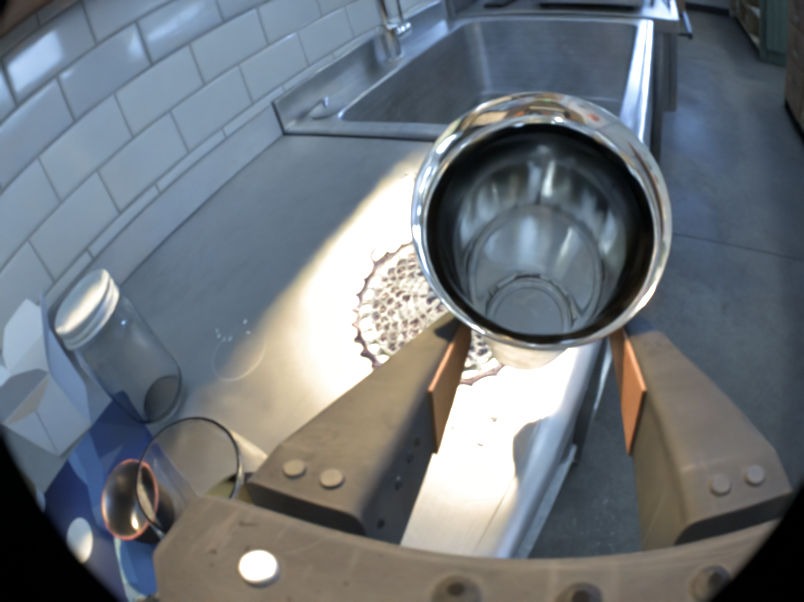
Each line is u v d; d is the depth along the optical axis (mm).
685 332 1158
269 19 680
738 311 1121
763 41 2417
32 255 380
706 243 1398
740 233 1365
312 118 764
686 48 2967
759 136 1793
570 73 1002
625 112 510
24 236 366
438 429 98
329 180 563
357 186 531
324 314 374
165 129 555
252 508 52
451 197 155
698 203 1574
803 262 1117
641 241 126
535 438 240
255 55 675
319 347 345
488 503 214
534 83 1078
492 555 189
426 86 959
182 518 50
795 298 1033
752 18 2721
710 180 1658
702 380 73
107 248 484
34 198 376
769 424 783
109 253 487
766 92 2137
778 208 1372
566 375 269
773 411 804
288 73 745
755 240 1307
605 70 941
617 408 1059
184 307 432
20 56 313
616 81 939
